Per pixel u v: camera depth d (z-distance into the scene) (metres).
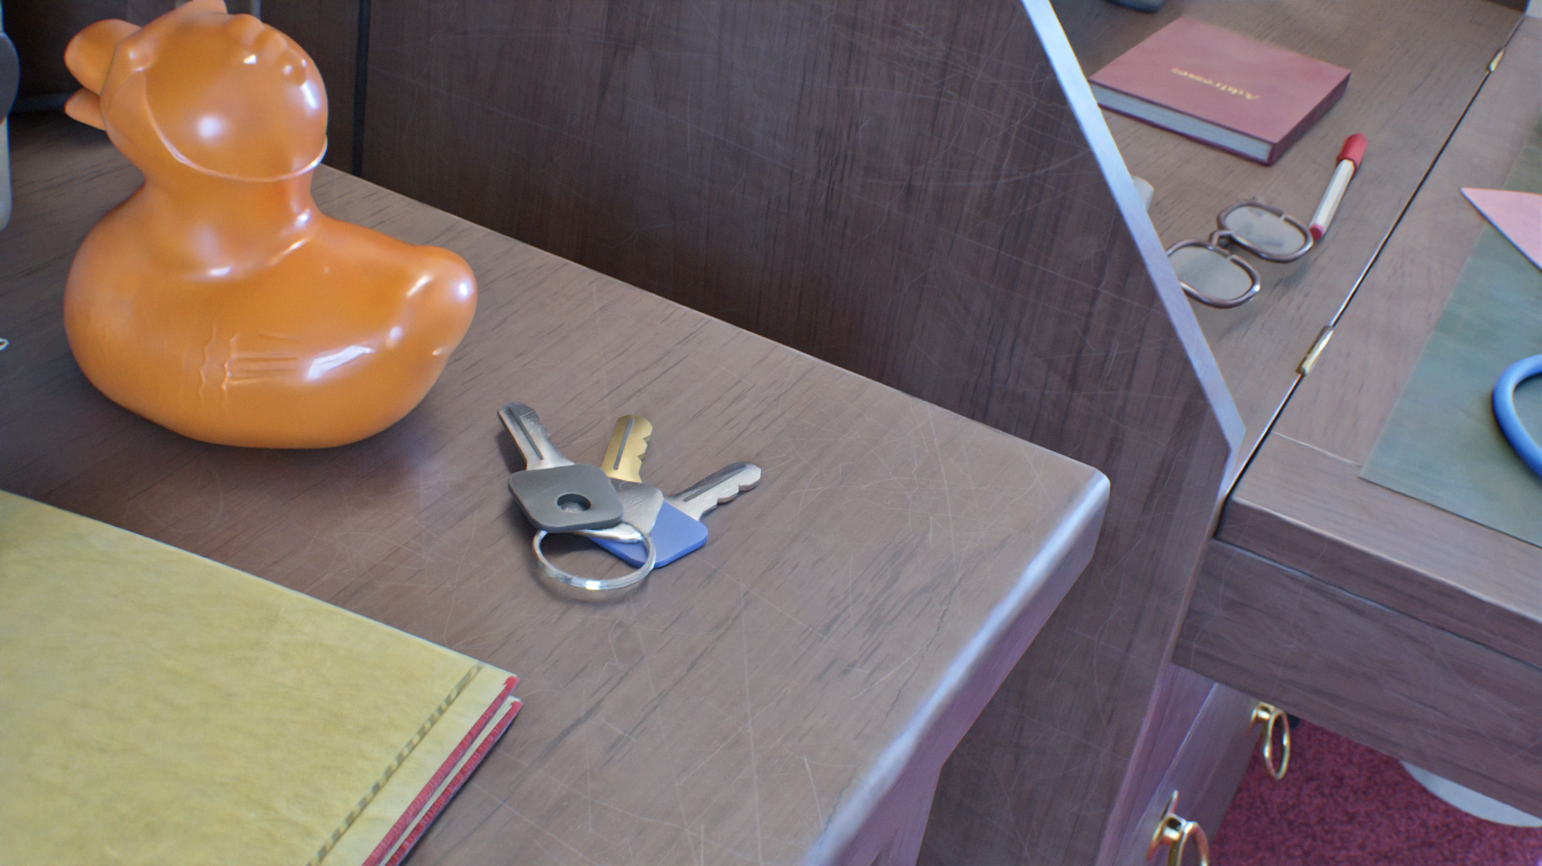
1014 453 0.474
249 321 0.406
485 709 0.349
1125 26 1.169
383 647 0.359
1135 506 0.703
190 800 0.317
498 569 0.401
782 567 0.417
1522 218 0.993
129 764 0.322
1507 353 0.850
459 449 0.438
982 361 0.709
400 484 0.422
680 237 0.752
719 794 0.353
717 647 0.390
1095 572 0.723
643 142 0.742
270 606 0.363
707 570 0.412
